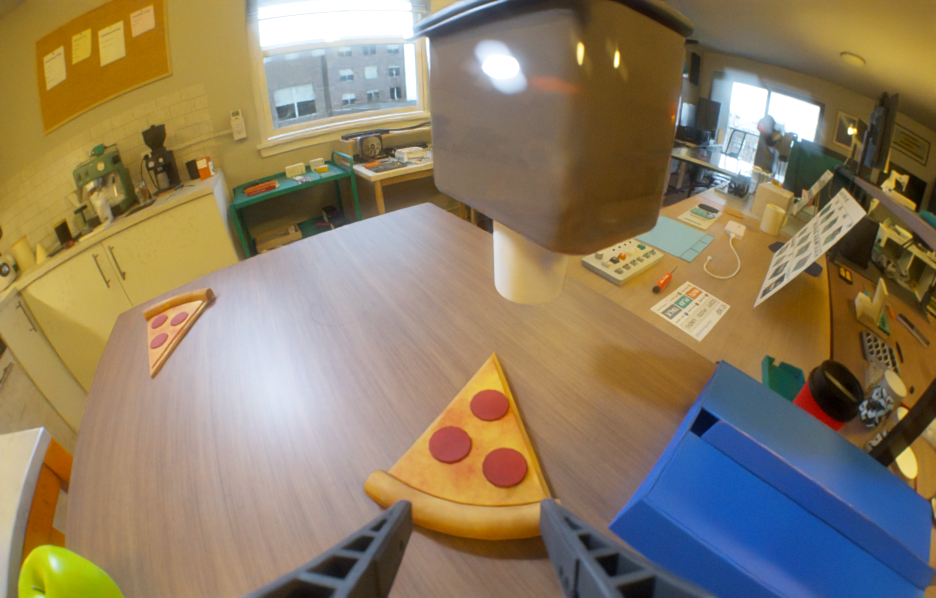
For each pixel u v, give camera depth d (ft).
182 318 0.945
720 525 0.318
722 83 13.172
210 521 0.435
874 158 1.820
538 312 1.020
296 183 4.700
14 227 1.867
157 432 0.579
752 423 0.451
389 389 0.774
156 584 0.273
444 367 0.836
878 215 8.109
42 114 1.647
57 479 0.335
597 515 0.501
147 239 3.038
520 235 0.644
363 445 0.640
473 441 0.628
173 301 1.012
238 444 0.604
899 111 4.857
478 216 9.247
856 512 0.181
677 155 8.212
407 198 7.627
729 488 0.362
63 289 2.232
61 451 0.399
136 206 3.290
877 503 0.208
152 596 0.246
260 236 5.504
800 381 1.133
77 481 0.361
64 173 2.506
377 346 0.901
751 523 0.303
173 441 0.571
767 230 2.823
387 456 0.621
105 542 0.282
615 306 1.036
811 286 1.916
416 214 1.744
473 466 0.580
